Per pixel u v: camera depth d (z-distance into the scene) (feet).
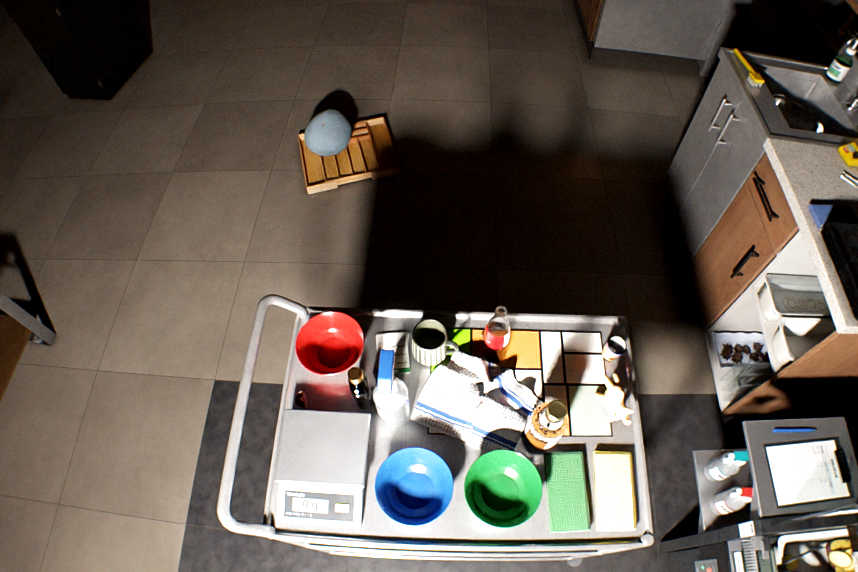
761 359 6.539
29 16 7.991
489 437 3.622
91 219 8.111
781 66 6.029
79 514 5.671
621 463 3.504
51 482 5.846
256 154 8.887
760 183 5.388
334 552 5.075
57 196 8.396
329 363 3.866
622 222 8.256
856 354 4.524
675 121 9.656
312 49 10.592
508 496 3.400
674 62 10.763
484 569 5.620
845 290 4.108
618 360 3.971
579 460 3.514
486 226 8.130
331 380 3.837
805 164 5.010
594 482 3.469
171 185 8.506
